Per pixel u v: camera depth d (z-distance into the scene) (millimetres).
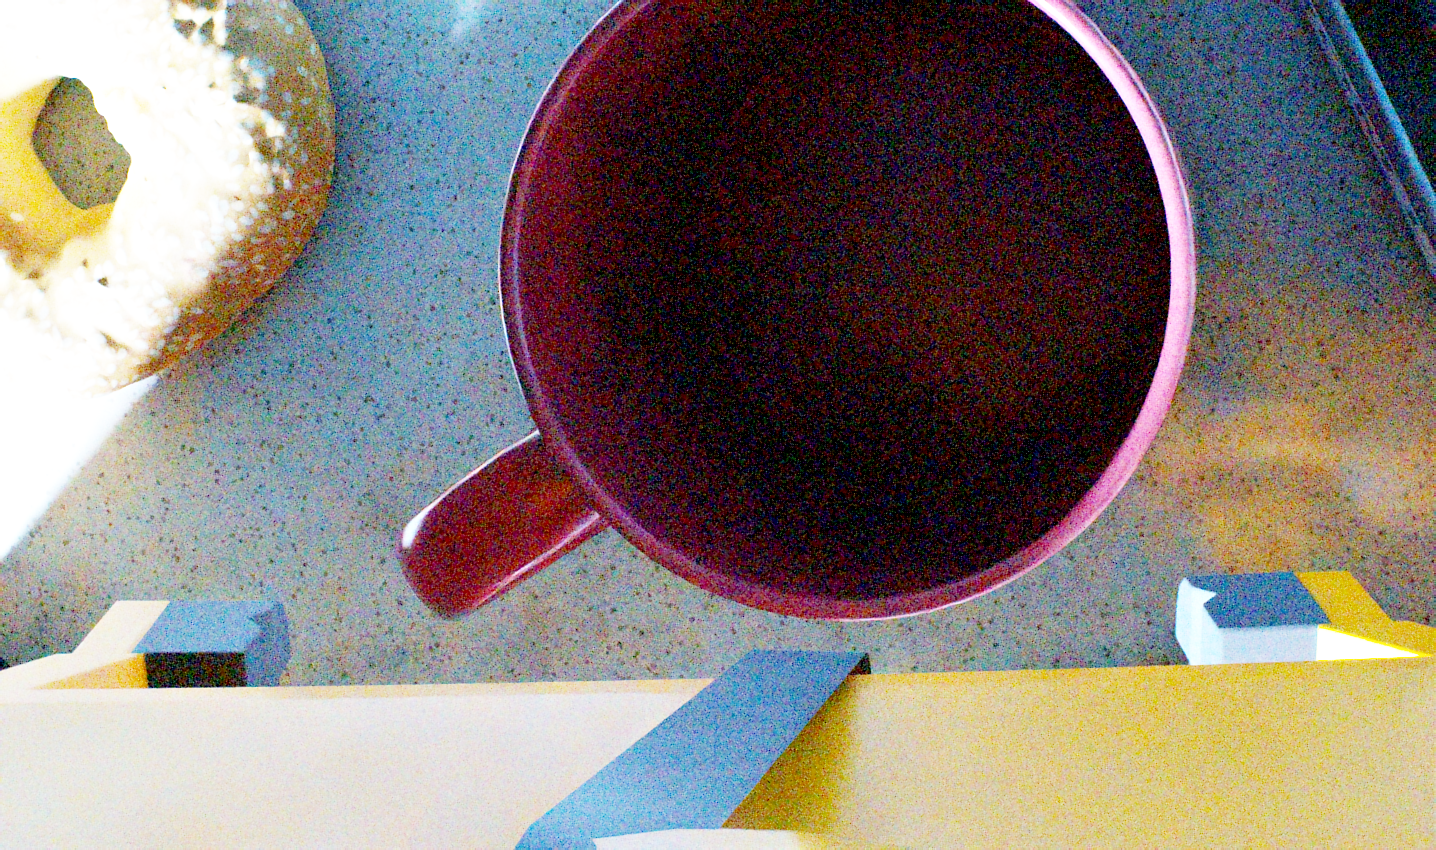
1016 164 346
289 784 130
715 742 113
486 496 285
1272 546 347
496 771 131
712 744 112
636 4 261
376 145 372
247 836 123
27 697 146
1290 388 344
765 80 354
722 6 287
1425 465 341
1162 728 134
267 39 353
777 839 89
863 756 132
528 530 284
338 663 384
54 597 395
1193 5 341
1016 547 263
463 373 373
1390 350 340
